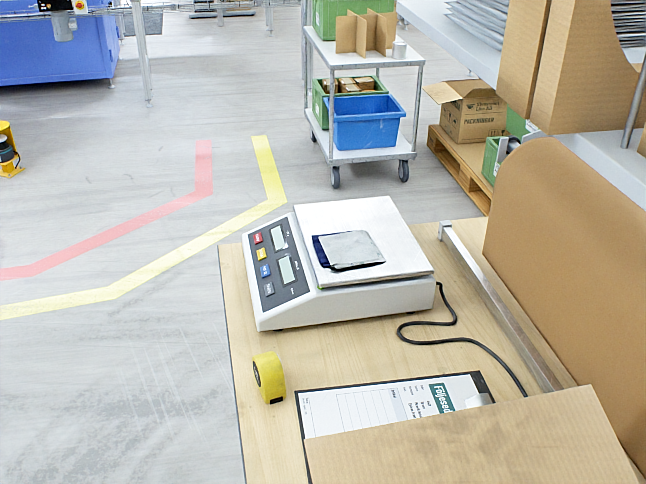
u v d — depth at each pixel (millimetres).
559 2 594
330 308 1142
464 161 3465
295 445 944
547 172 1109
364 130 3394
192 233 3103
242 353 1112
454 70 5268
